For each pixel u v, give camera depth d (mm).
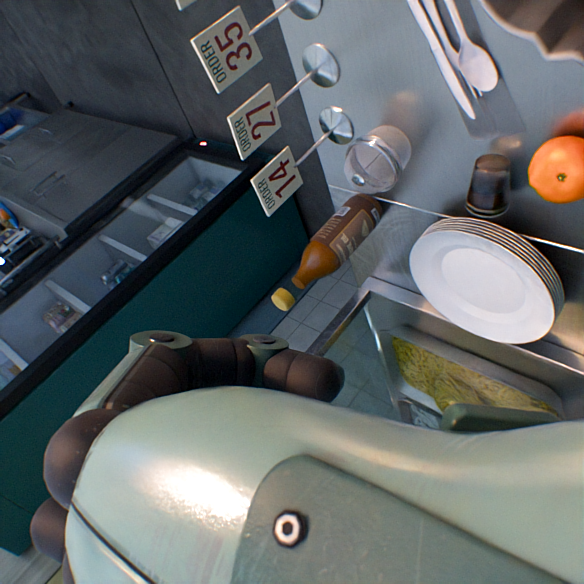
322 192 2438
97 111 3442
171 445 62
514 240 658
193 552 55
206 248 2266
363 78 666
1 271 2647
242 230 2388
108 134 3012
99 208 2540
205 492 57
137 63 2698
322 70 687
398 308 943
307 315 2500
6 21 3377
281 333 2473
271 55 2020
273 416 60
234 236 2364
